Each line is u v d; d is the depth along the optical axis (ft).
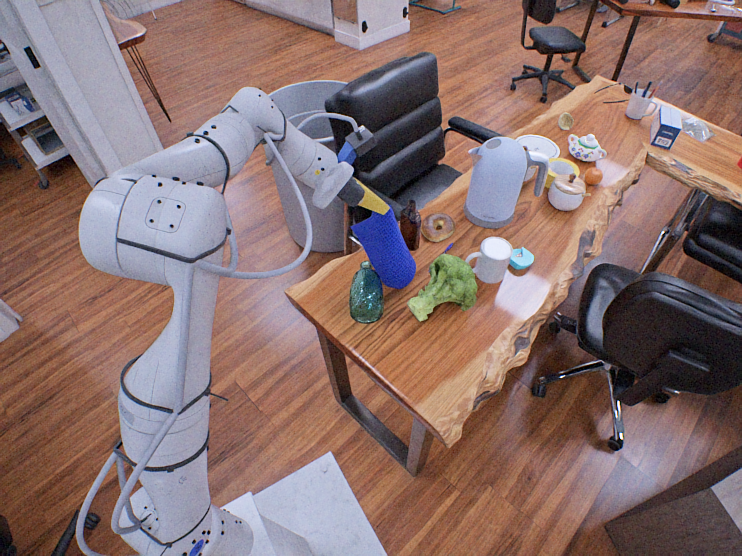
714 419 5.081
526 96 10.576
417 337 3.114
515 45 12.819
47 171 8.801
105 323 6.146
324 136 6.962
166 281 1.060
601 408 5.245
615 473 4.716
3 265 6.950
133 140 5.957
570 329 4.771
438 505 4.554
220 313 6.266
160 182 1.026
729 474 2.829
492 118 9.836
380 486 4.694
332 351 4.138
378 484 4.709
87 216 0.954
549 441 4.993
